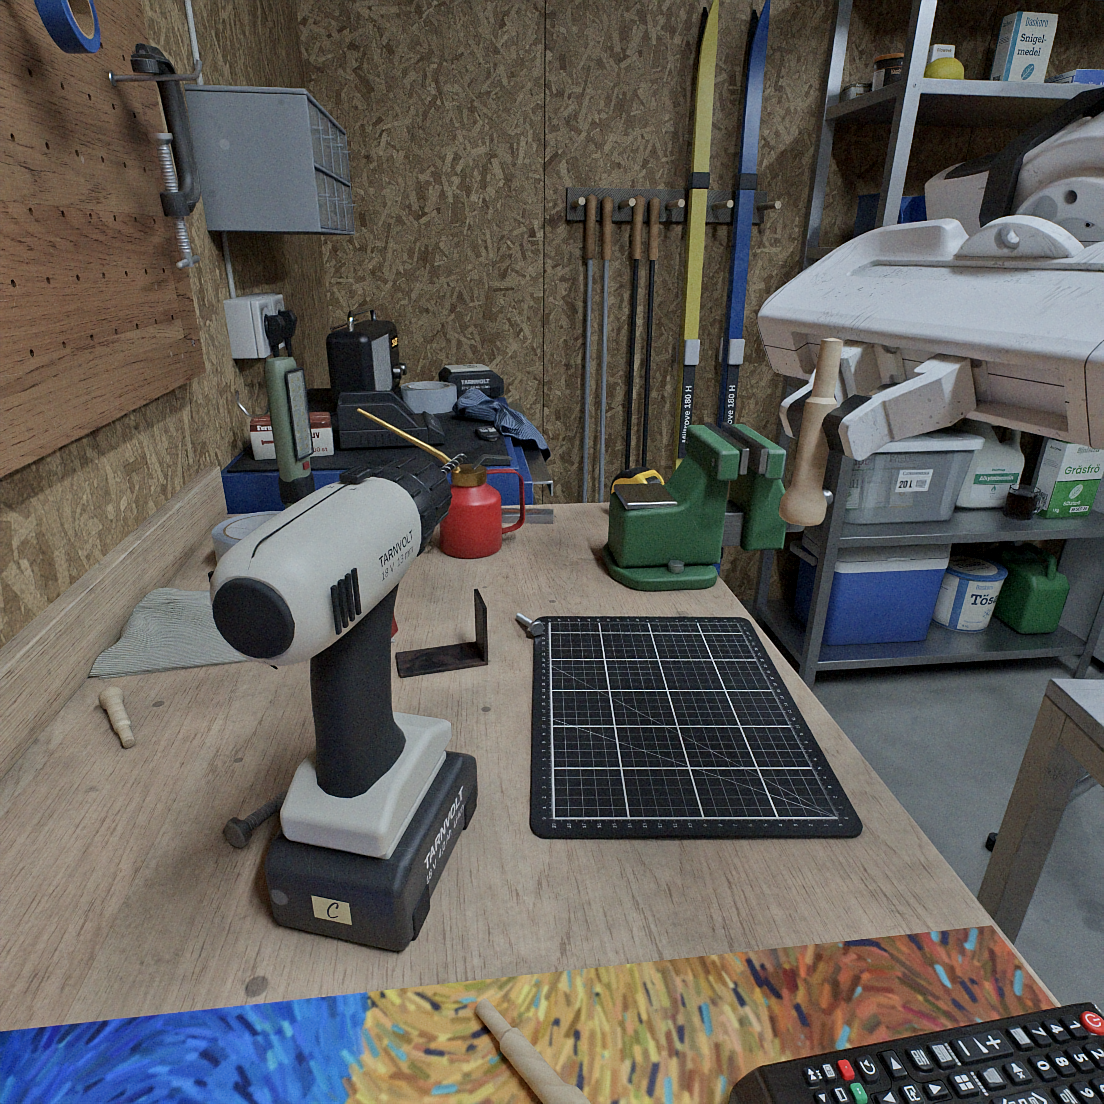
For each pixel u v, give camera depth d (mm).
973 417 272
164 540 804
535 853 456
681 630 716
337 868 380
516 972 381
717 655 673
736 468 765
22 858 448
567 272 2022
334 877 378
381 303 1995
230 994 369
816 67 1898
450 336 2051
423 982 376
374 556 331
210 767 528
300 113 994
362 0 1726
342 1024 353
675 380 2180
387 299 1992
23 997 366
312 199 1036
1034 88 1600
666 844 464
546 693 613
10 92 537
